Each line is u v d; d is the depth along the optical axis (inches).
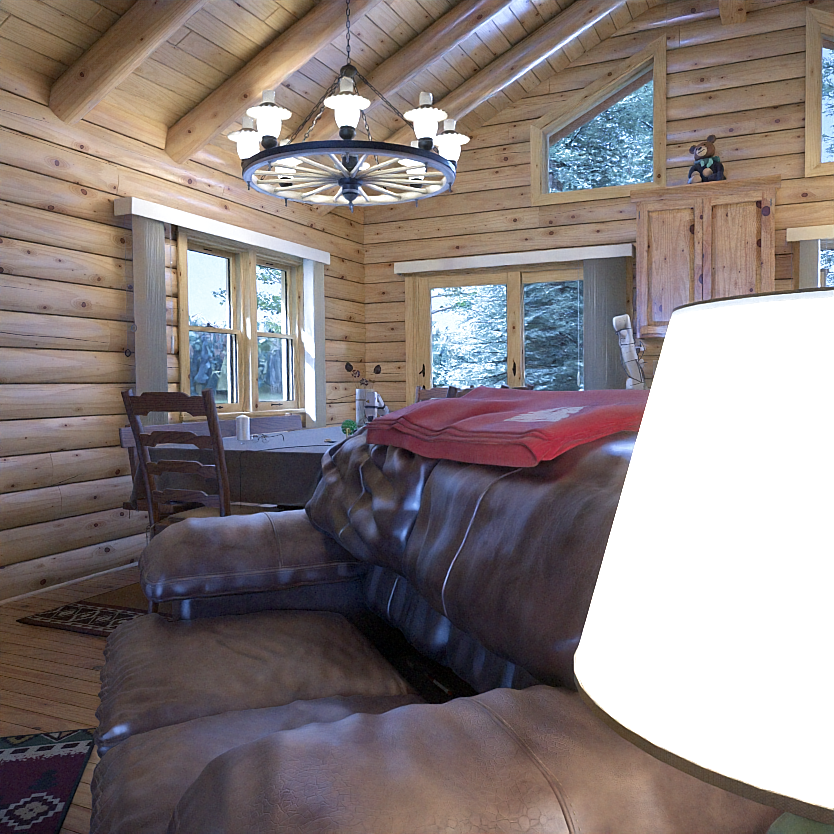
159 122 187.90
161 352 181.42
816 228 215.37
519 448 50.24
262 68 177.52
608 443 46.91
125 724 56.26
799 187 221.71
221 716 54.93
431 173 161.86
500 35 216.17
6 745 90.51
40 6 142.91
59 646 125.64
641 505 15.70
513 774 29.61
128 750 51.00
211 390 117.89
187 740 50.68
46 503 158.91
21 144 153.20
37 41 149.97
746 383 13.86
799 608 12.40
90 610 144.76
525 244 255.84
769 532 12.95
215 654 66.06
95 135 169.79
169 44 165.60
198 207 200.11
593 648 16.26
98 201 170.54
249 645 68.73
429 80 221.85
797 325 13.41
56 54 154.94
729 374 14.19
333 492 79.44
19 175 152.99
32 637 130.29
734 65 228.02
